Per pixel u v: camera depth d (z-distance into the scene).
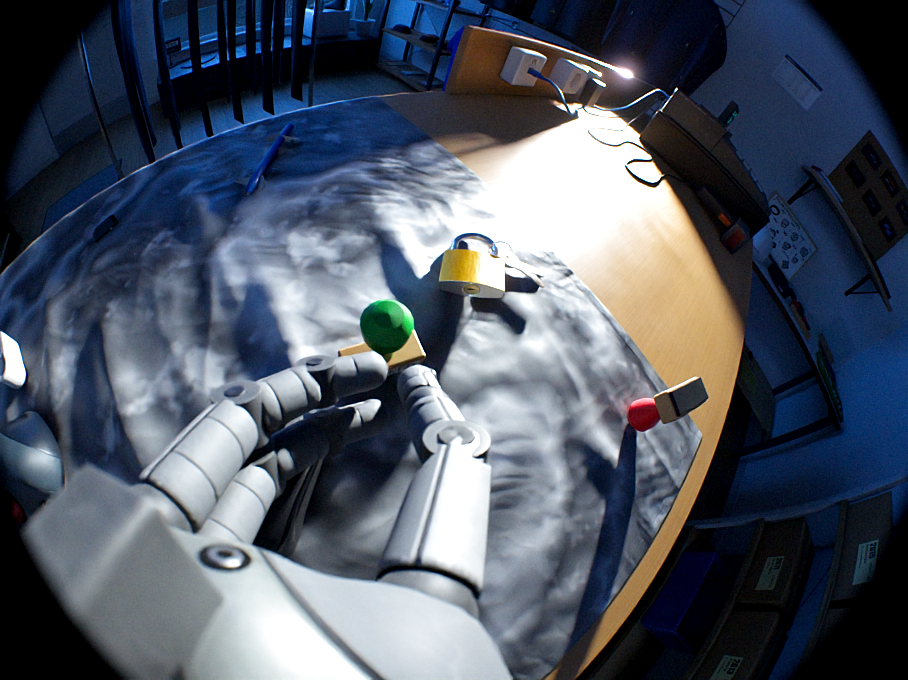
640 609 0.941
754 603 0.494
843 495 0.448
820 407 1.090
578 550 0.181
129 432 0.123
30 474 0.056
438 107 0.413
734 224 0.493
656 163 0.619
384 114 0.363
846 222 0.687
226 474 0.062
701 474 0.239
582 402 0.238
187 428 0.063
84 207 0.173
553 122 0.514
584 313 0.284
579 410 0.233
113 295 0.159
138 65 0.622
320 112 0.332
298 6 0.758
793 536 0.567
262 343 0.188
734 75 0.951
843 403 0.904
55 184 0.936
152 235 0.193
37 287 0.121
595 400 0.242
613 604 0.164
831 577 0.280
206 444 0.060
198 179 0.232
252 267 0.211
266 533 0.115
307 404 0.102
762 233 1.014
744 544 0.958
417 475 0.077
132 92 0.559
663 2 0.785
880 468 0.430
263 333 0.191
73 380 0.120
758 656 0.296
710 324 0.357
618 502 0.205
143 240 0.188
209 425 0.065
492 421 0.211
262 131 0.289
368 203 0.273
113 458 0.116
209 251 0.205
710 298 0.390
